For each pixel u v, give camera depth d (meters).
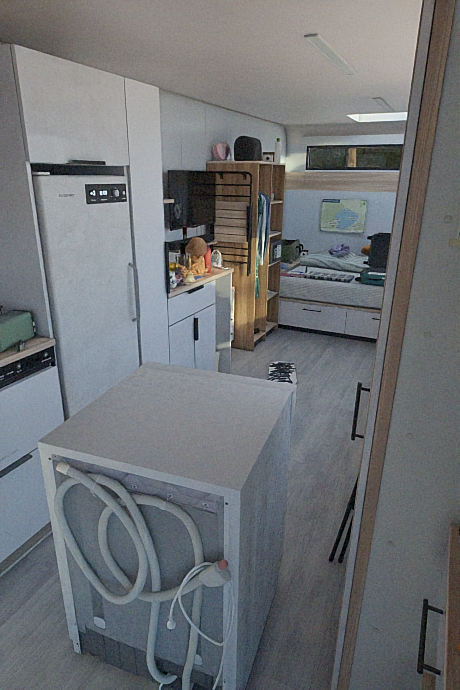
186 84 3.031
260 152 3.939
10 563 1.922
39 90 1.659
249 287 4.127
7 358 1.707
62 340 1.955
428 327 0.916
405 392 0.979
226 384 1.630
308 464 2.640
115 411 1.434
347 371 3.908
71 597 1.464
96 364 2.180
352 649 1.277
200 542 1.168
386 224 5.416
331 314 4.613
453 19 0.746
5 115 1.651
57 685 1.485
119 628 1.439
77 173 2.301
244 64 2.469
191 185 3.500
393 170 5.213
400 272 0.904
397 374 0.973
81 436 1.295
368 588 1.189
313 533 2.130
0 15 1.746
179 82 2.969
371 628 1.227
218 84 3.019
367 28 1.848
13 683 1.489
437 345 0.920
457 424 0.952
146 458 1.198
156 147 2.340
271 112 4.318
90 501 1.279
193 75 2.755
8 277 1.920
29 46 2.167
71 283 1.947
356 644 1.269
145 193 2.320
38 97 1.660
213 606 1.253
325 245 5.812
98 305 2.125
